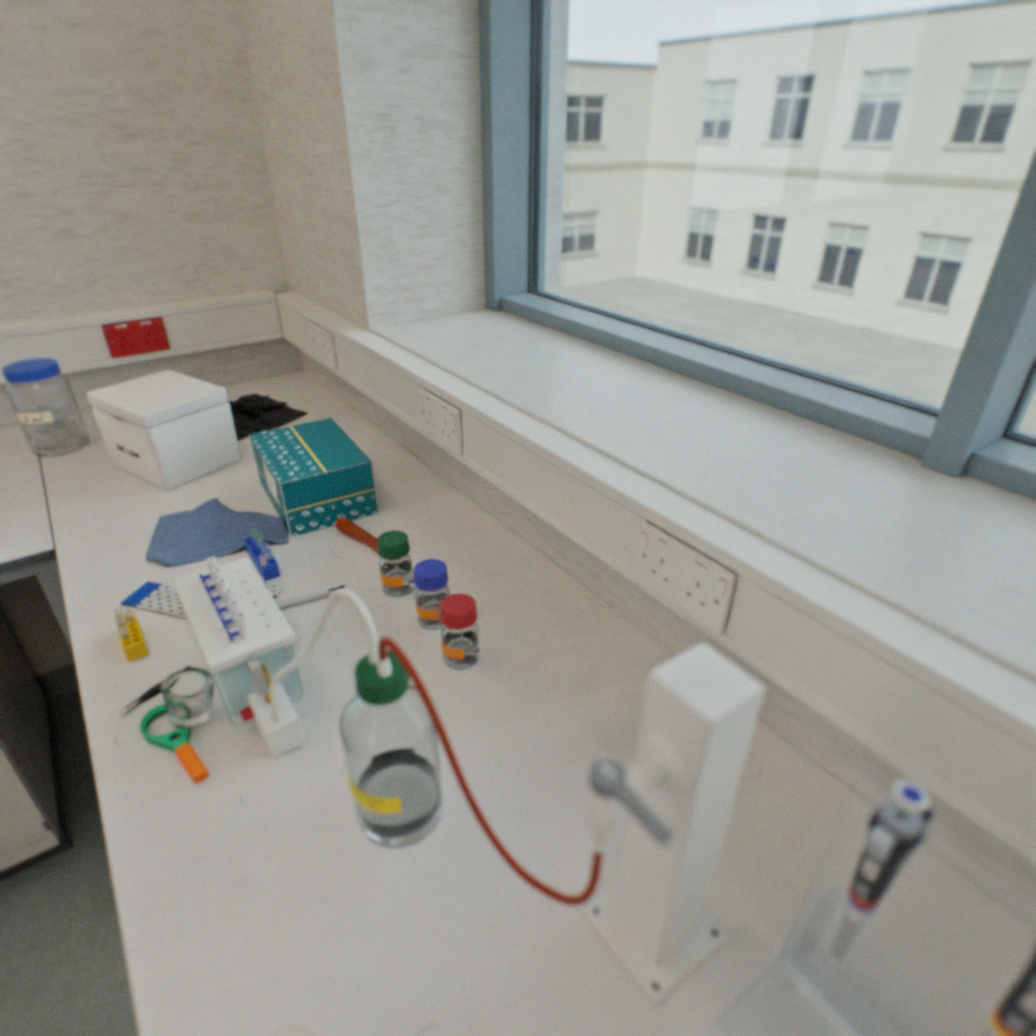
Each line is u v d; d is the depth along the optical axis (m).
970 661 0.601
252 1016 0.587
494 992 0.602
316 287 1.791
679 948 0.626
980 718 0.571
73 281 1.686
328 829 0.742
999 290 0.791
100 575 1.164
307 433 1.399
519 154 1.556
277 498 1.281
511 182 1.575
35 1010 1.370
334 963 0.624
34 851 1.551
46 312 1.682
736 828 0.741
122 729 0.867
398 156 1.444
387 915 0.661
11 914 1.537
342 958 0.628
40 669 2.046
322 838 0.733
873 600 0.678
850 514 0.817
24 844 1.528
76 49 1.504
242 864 0.708
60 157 1.568
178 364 1.911
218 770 0.811
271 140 1.737
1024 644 0.613
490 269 1.663
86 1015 1.362
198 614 0.884
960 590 0.683
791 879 0.691
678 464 0.939
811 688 0.715
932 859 0.709
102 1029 1.341
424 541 1.254
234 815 0.758
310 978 0.613
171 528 1.266
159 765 0.818
